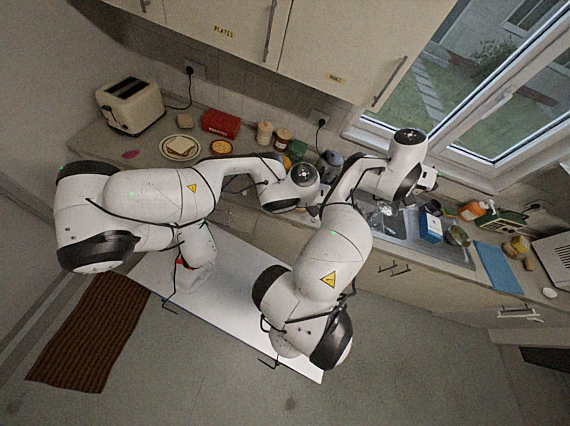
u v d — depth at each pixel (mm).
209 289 922
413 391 1568
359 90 750
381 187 497
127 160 957
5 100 721
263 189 540
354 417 1387
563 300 1255
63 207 336
